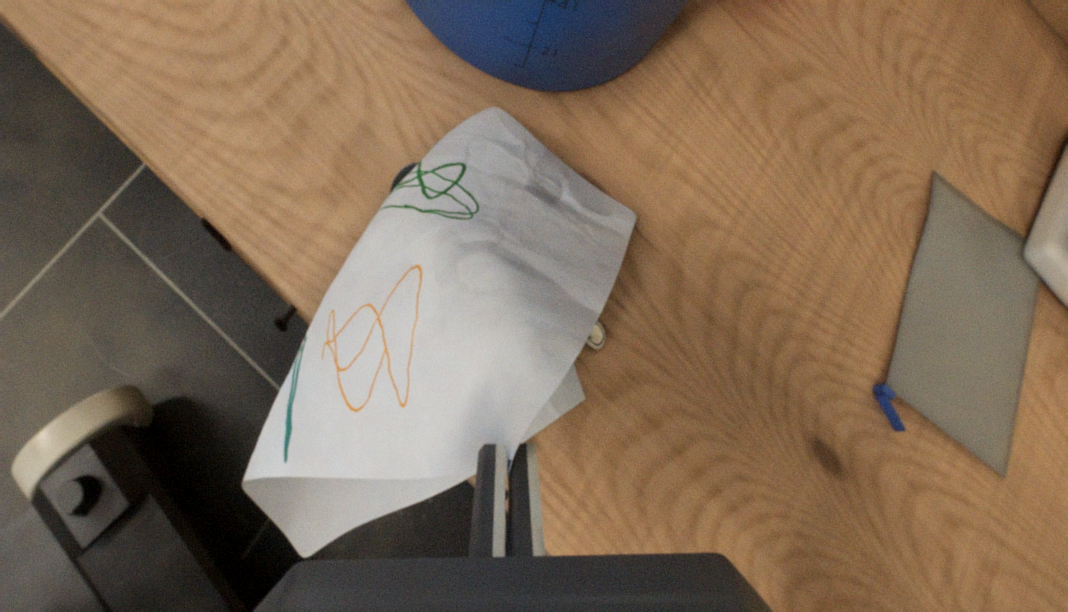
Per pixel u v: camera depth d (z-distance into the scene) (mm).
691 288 378
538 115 373
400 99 352
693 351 371
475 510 145
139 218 1110
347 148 338
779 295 394
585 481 339
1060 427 435
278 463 264
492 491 151
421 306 240
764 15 434
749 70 421
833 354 396
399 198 291
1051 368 443
